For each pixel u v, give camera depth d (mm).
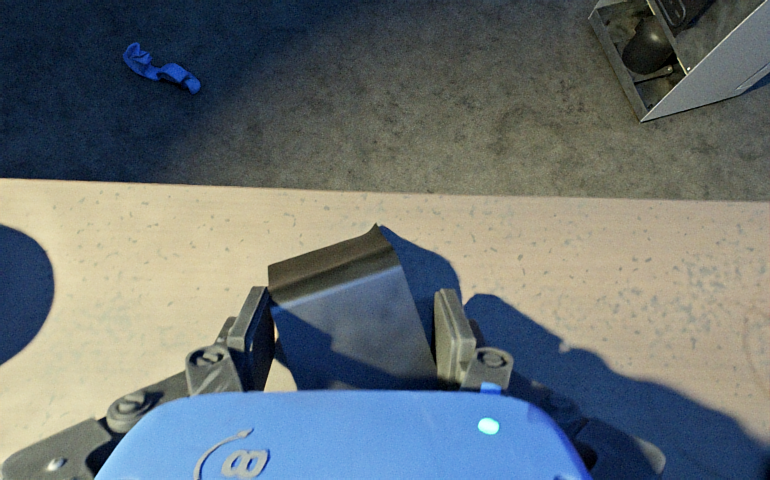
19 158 1238
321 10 1385
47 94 1289
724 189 1267
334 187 1241
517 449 103
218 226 215
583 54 1369
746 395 201
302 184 1241
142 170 1239
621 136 1302
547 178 1263
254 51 1343
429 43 1366
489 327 206
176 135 1268
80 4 1366
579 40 1381
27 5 1358
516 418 113
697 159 1289
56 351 199
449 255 214
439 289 210
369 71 1336
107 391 195
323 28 1369
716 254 218
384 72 1337
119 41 1339
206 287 207
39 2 1362
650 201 224
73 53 1324
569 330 207
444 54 1357
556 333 206
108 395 195
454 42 1369
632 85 1288
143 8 1370
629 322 208
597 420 136
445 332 166
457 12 1396
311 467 94
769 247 219
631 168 1277
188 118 1282
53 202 216
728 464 194
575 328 207
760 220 223
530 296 210
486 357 149
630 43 1289
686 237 219
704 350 206
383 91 1321
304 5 1388
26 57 1316
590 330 207
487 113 1311
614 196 1254
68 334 201
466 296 209
